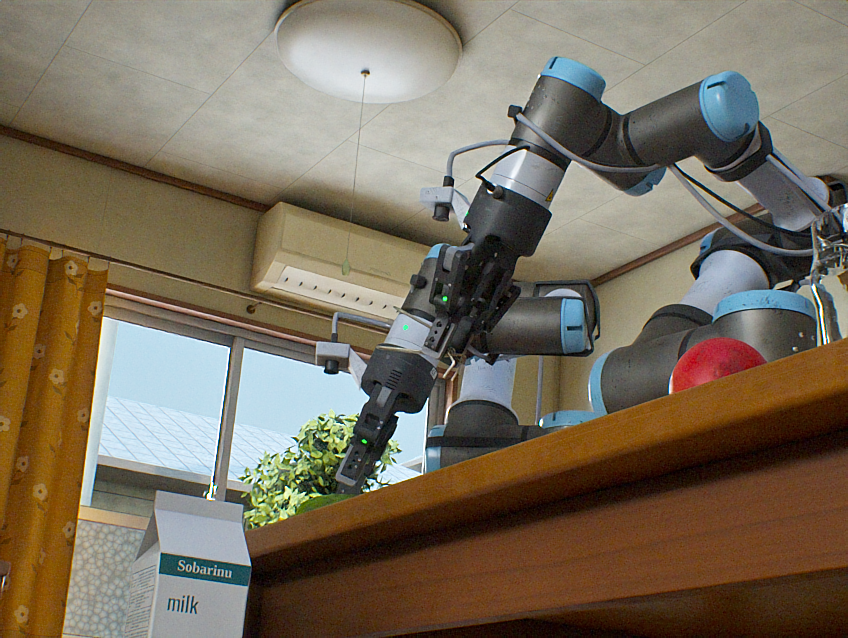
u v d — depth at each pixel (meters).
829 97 3.690
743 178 1.260
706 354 0.865
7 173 4.200
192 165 4.388
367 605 1.127
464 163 4.230
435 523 1.031
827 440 0.719
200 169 4.412
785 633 1.462
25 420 3.972
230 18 3.535
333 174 4.374
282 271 4.479
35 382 4.013
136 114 4.082
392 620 1.083
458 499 0.948
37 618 3.815
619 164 1.278
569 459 0.837
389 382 1.376
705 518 0.788
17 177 4.214
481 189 1.246
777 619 1.370
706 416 0.734
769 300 1.138
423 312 1.416
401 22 3.361
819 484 0.716
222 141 4.210
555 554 0.910
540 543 0.929
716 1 3.300
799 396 0.676
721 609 1.334
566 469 0.843
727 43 3.473
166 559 0.921
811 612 1.310
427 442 1.557
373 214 4.650
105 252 4.298
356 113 3.974
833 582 1.146
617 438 0.799
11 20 3.624
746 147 1.228
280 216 4.439
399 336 1.408
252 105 3.974
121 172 4.406
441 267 1.212
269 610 1.299
